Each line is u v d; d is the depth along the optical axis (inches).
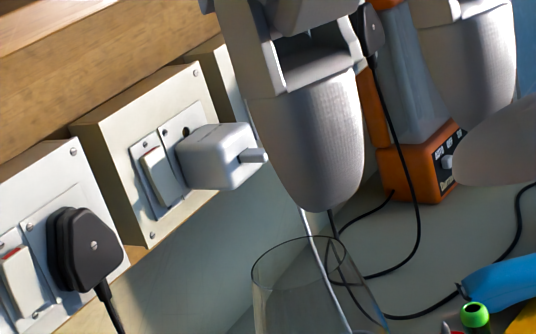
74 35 20.34
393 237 35.56
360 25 27.87
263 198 34.55
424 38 8.14
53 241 17.86
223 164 20.49
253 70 6.76
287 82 6.69
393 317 28.87
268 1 6.24
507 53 8.13
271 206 35.03
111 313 18.93
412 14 8.12
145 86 21.46
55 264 17.88
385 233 36.10
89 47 20.74
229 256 32.71
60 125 20.00
